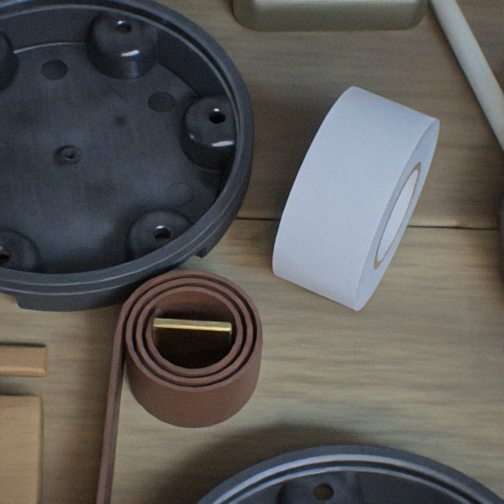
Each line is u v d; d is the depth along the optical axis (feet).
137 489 1.786
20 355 1.860
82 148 2.056
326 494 1.793
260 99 2.136
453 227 2.036
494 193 2.060
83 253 1.958
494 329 1.935
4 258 1.960
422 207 2.041
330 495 1.792
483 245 2.009
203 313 1.873
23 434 1.755
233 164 1.979
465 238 2.014
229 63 2.048
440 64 2.189
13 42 2.138
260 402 1.859
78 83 2.121
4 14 2.109
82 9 2.127
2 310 1.918
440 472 1.712
